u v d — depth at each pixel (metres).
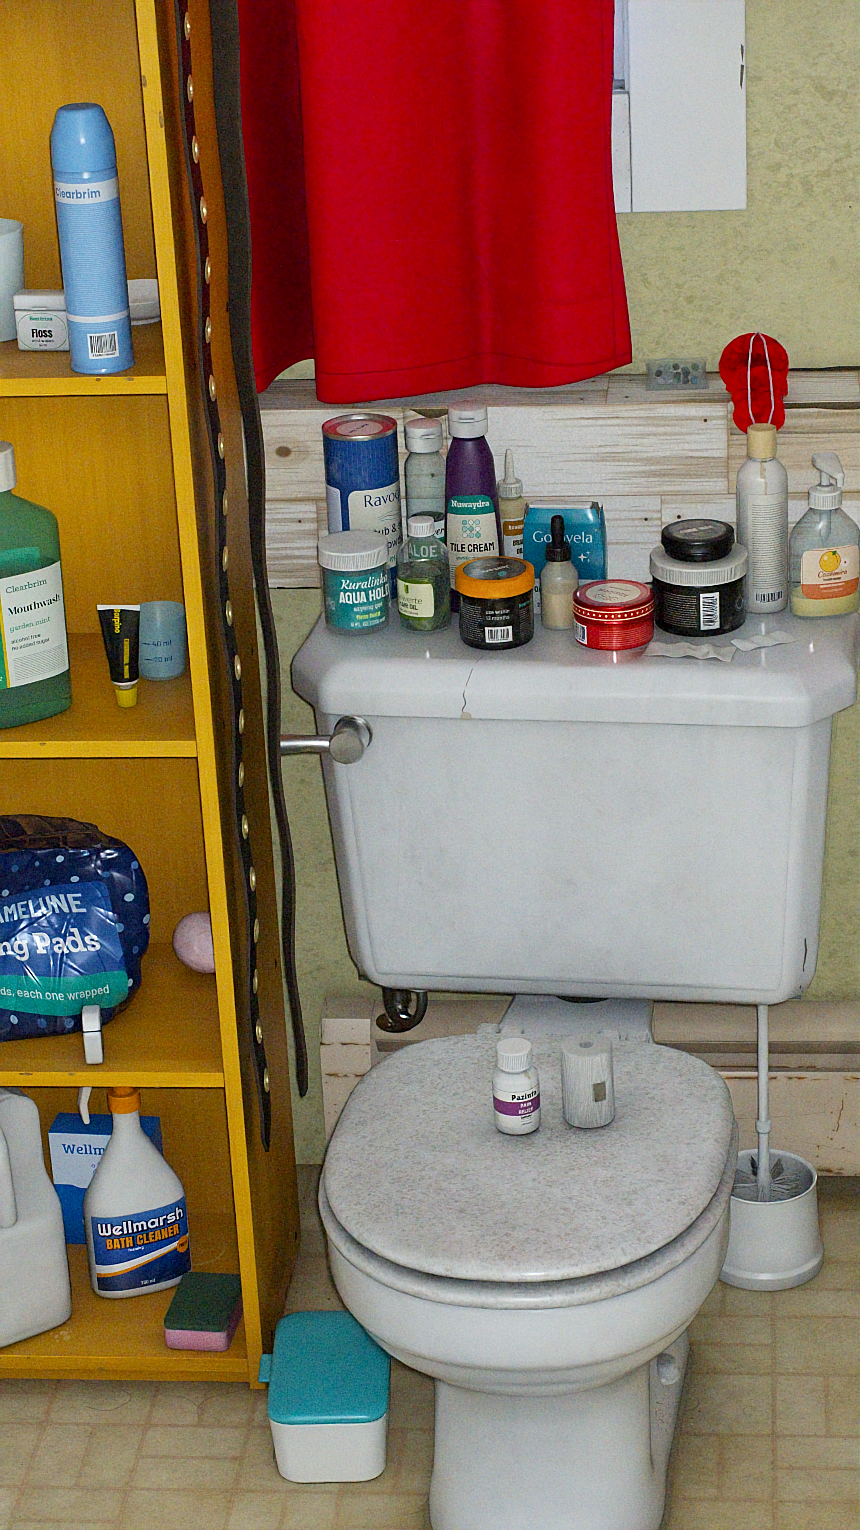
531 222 3.030
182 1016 3.155
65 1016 3.112
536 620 3.024
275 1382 3.054
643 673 2.902
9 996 3.108
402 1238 2.656
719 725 2.898
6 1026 3.115
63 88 2.953
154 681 3.045
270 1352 3.220
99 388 2.782
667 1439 3.031
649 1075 2.880
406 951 3.085
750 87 3.052
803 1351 3.205
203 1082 3.054
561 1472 2.868
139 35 2.653
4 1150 3.140
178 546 3.126
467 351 3.105
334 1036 3.445
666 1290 2.673
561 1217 2.669
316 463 3.140
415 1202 2.702
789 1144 3.438
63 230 2.743
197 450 2.831
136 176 2.980
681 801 2.958
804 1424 3.093
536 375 3.089
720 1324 3.255
